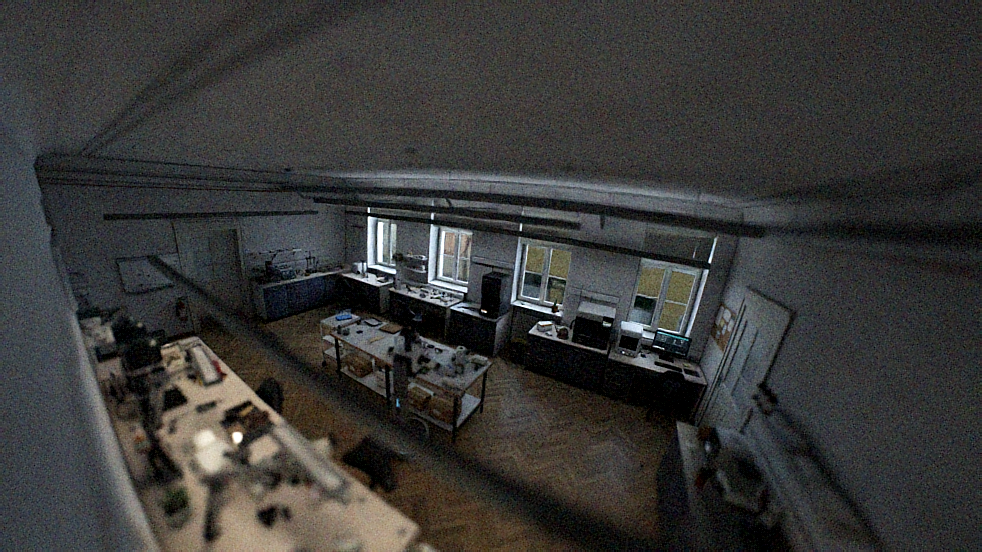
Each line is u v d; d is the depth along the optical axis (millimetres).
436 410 3568
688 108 818
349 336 4158
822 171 1209
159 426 1990
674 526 2128
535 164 2534
